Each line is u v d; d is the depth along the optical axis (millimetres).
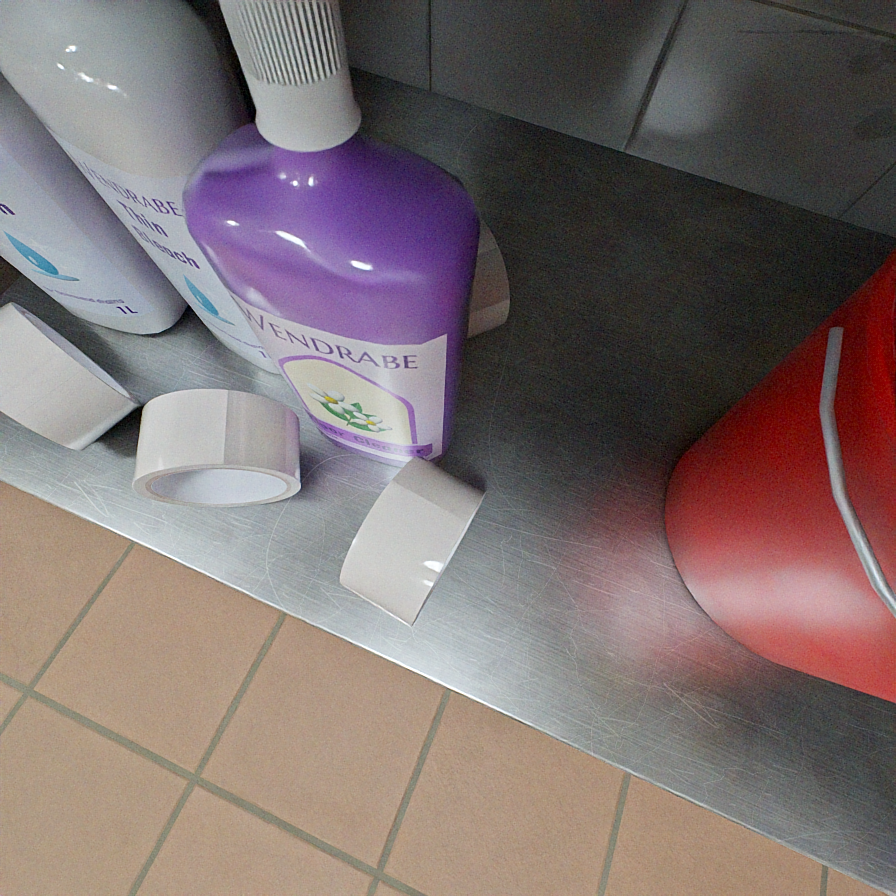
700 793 265
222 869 395
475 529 319
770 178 469
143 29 159
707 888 405
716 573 263
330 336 174
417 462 254
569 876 404
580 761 437
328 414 263
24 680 442
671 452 348
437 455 309
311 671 456
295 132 120
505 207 440
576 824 418
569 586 307
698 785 267
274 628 470
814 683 291
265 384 355
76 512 311
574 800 425
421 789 423
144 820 405
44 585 475
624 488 335
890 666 177
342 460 334
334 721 441
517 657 289
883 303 154
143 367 355
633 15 399
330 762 428
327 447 337
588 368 374
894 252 166
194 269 245
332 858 401
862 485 154
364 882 396
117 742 426
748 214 452
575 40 431
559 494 331
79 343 361
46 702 436
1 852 392
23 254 285
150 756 423
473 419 351
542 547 316
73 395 271
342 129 124
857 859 257
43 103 177
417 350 176
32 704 435
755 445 217
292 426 283
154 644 459
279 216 137
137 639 460
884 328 150
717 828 422
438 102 496
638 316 397
